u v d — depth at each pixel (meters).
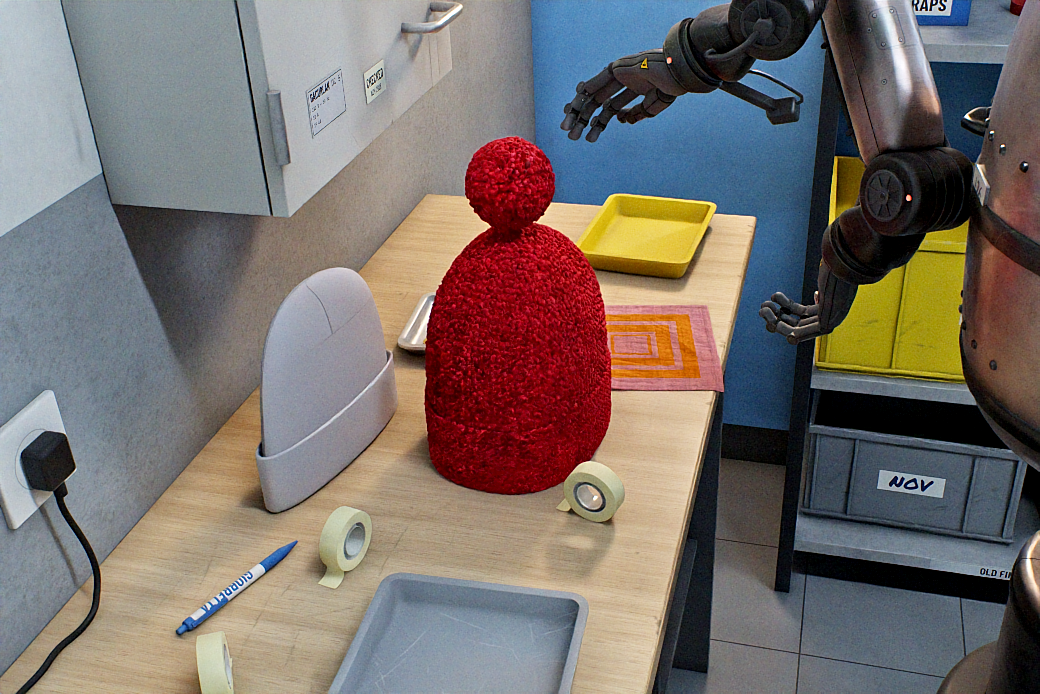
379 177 1.589
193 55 0.904
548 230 1.096
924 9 1.758
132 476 1.075
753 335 2.499
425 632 0.939
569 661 0.870
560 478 1.109
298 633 0.949
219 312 1.201
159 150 0.958
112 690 0.903
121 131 0.958
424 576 0.960
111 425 1.034
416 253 1.589
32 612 0.954
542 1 2.249
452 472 1.114
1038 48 0.737
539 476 1.093
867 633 2.174
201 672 0.854
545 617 0.941
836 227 0.975
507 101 2.167
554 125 2.374
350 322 1.116
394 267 1.553
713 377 1.271
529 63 2.292
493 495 1.102
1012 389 0.811
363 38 1.068
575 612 0.930
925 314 1.924
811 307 1.092
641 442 1.169
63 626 0.968
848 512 2.232
